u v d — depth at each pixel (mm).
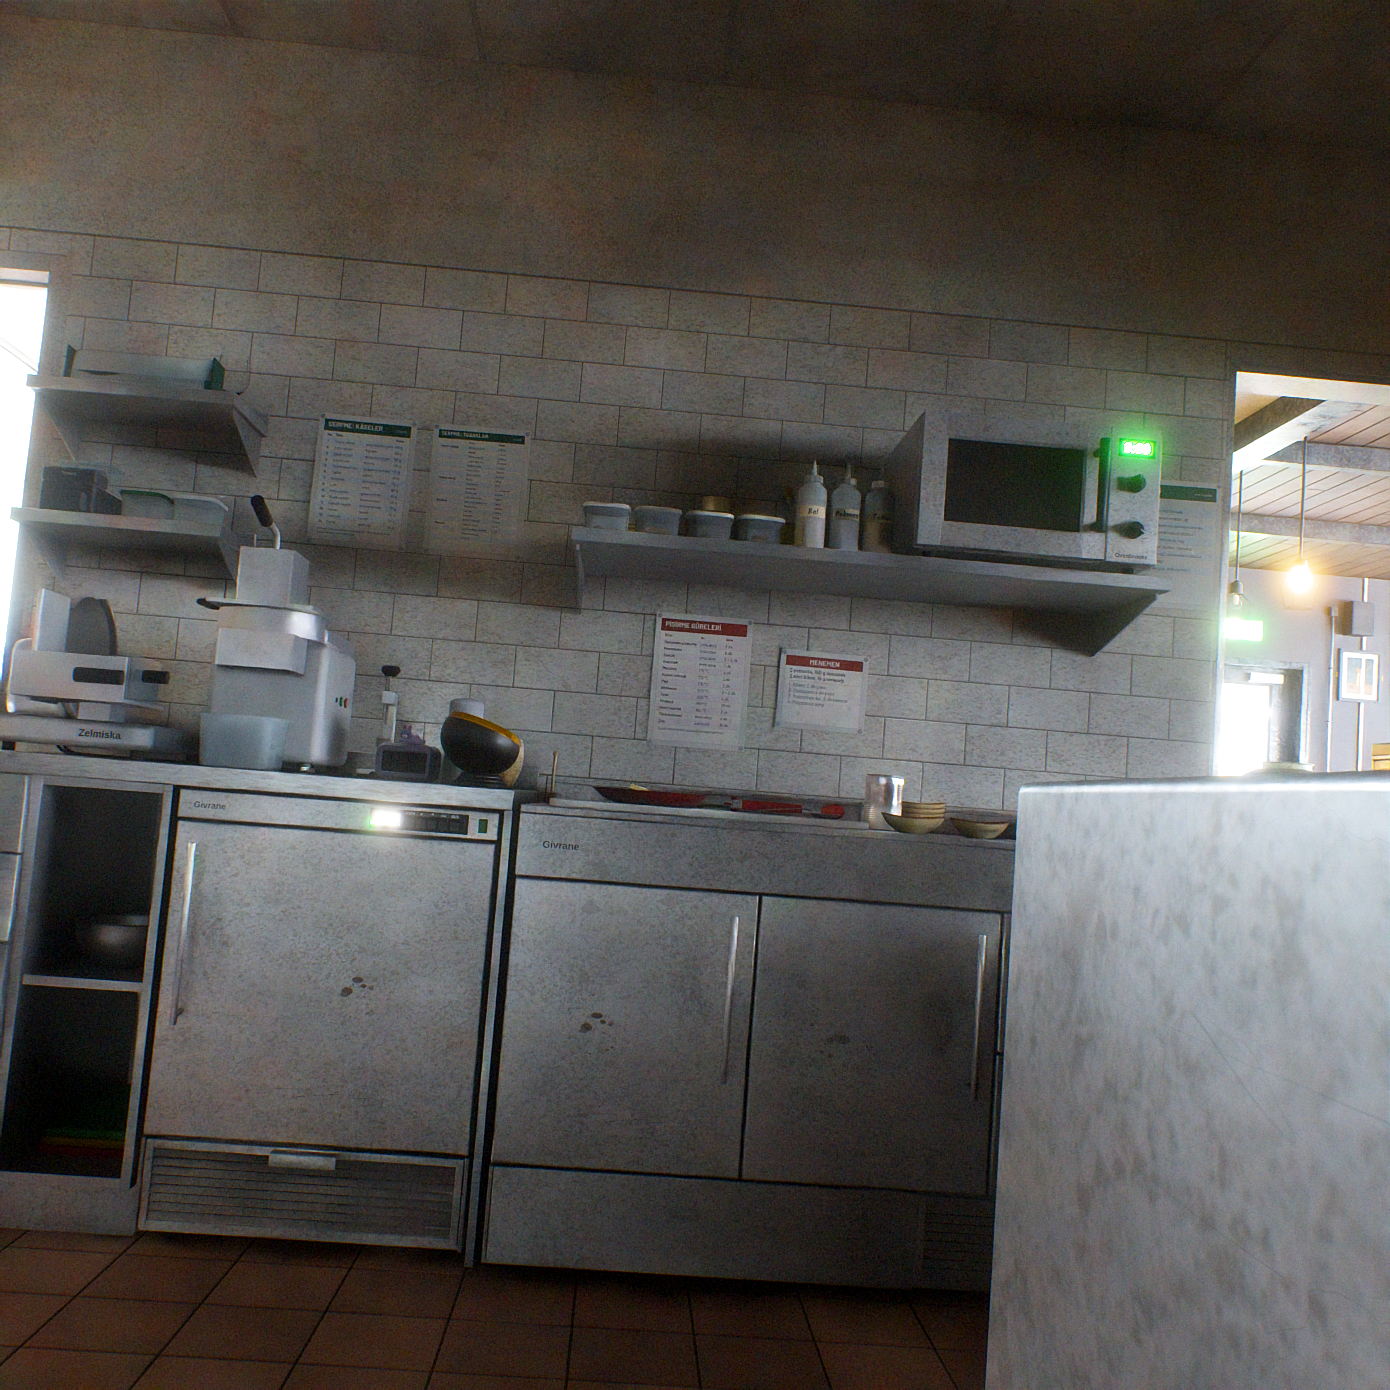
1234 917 199
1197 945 211
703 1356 2167
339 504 3264
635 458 3314
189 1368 1982
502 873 2547
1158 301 3413
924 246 3396
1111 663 3329
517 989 2439
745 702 3273
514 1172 2415
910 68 3257
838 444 3340
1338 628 8836
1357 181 3465
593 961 2450
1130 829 242
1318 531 7395
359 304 3312
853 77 3316
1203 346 3406
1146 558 2864
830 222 3389
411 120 3358
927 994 2474
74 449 3220
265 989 2491
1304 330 3426
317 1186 2478
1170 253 3425
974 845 2500
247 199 3322
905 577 2986
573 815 2470
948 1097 2461
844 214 3392
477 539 3273
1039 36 3084
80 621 2801
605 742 3253
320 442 3275
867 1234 2436
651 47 3252
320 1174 2473
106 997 2930
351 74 3361
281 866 2511
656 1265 2414
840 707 3283
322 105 3351
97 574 3228
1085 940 261
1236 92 3251
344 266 3318
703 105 3398
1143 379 3392
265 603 2653
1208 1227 199
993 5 2980
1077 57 3156
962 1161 2453
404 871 2521
